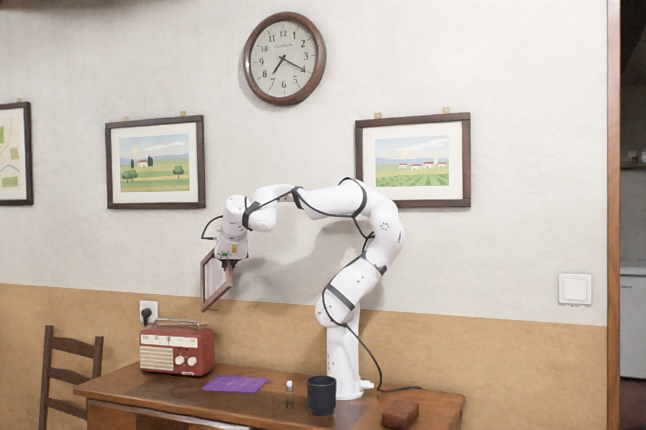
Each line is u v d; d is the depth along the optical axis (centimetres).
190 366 184.2
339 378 164.2
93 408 177.6
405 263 174.3
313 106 184.9
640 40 329.4
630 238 466.7
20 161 239.9
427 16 168.7
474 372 166.9
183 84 205.5
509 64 159.9
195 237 205.8
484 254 164.6
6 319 248.3
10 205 244.7
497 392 164.5
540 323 159.0
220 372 190.4
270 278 193.8
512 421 163.1
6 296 247.8
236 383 178.2
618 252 149.8
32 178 238.6
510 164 160.7
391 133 173.6
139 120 211.9
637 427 331.2
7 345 248.7
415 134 170.6
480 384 166.4
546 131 156.6
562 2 153.8
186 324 193.4
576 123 153.5
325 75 182.8
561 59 154.4
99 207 224.1
